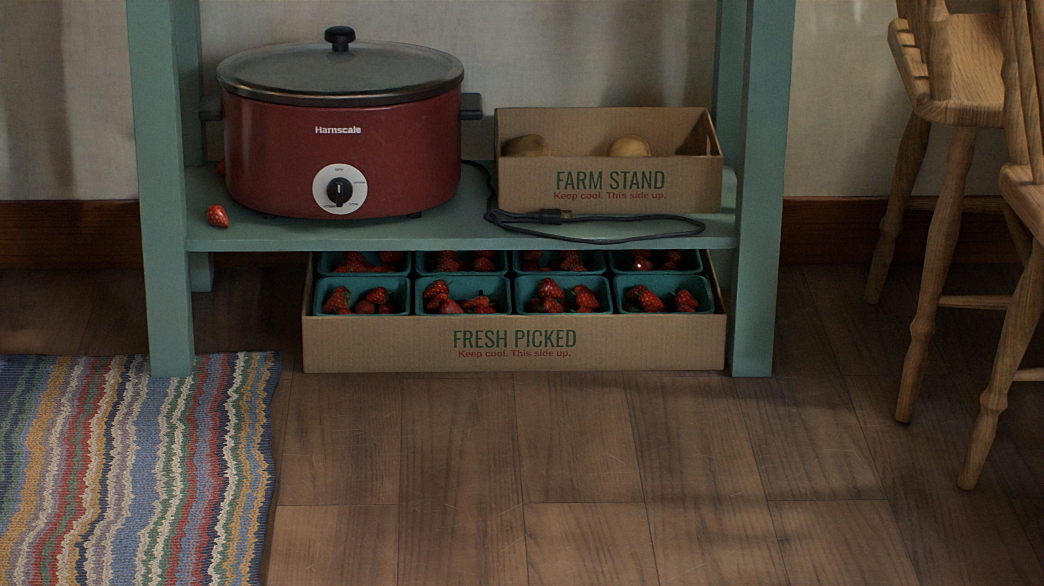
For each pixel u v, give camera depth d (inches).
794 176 131.25
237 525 103.69
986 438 106.43
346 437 112.73
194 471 108.80
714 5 126.58
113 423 113.27
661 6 126.48
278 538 103.64
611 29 126.95
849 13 127.09
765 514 106.11
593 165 118.44
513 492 107.79
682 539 103.93
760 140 113.56
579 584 100.25
